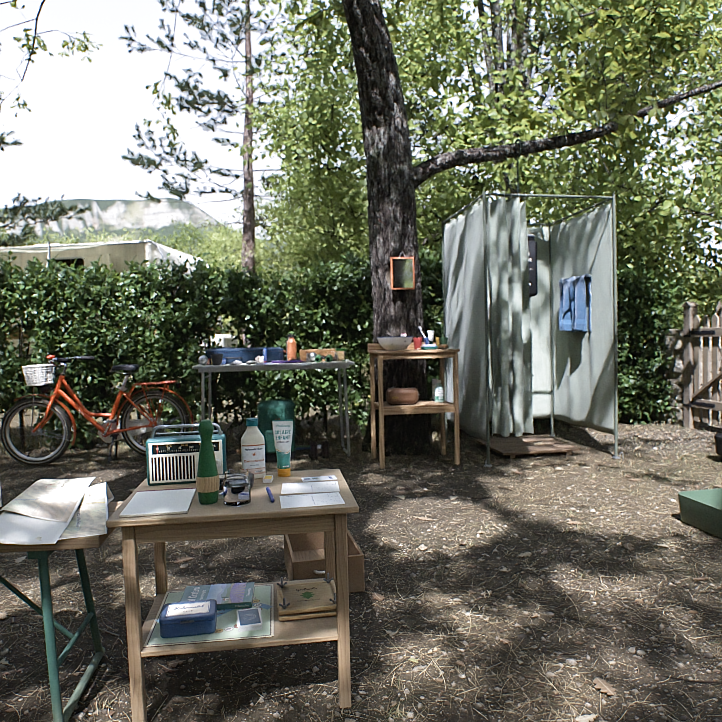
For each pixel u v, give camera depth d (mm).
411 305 4384
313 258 7870
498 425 3956
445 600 1912
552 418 4978
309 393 5068
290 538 2290
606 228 4088
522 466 3887
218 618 1438
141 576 2169
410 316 4379
